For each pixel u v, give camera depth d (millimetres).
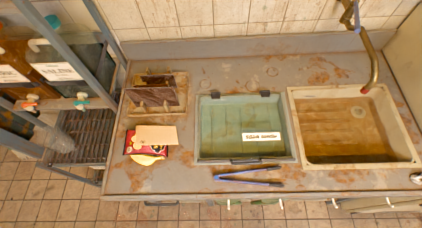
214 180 833
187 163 876
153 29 999
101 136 1242
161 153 857
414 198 926
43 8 901
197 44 1037
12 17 938
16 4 544
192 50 1071
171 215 1622
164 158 875
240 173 830
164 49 1064
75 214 1660
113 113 1346
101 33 970
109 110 1357
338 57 1078
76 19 949
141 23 970
